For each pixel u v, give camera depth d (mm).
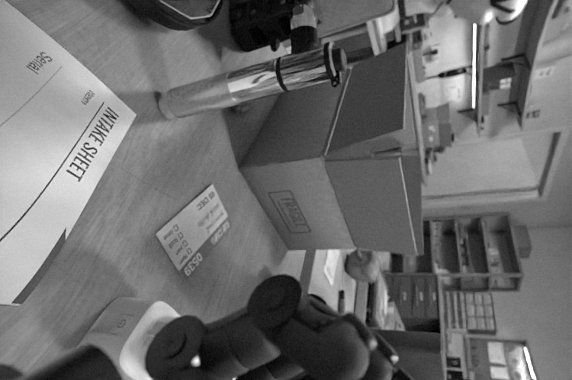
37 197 186
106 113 227
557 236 3926
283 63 232
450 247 4340
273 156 377
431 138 2680
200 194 322
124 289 239
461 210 4093
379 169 324
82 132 211
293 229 451
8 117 180
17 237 178
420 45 2156
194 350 59
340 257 711
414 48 2152
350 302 756
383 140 570
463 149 4546
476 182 4042
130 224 248
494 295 3770
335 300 656
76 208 204
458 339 3622
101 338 203
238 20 389
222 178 358
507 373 3257
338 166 342
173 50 303
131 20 262
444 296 3807
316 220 425
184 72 315
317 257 581
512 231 3748
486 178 4032
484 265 3968
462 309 3652
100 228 226
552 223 3966
